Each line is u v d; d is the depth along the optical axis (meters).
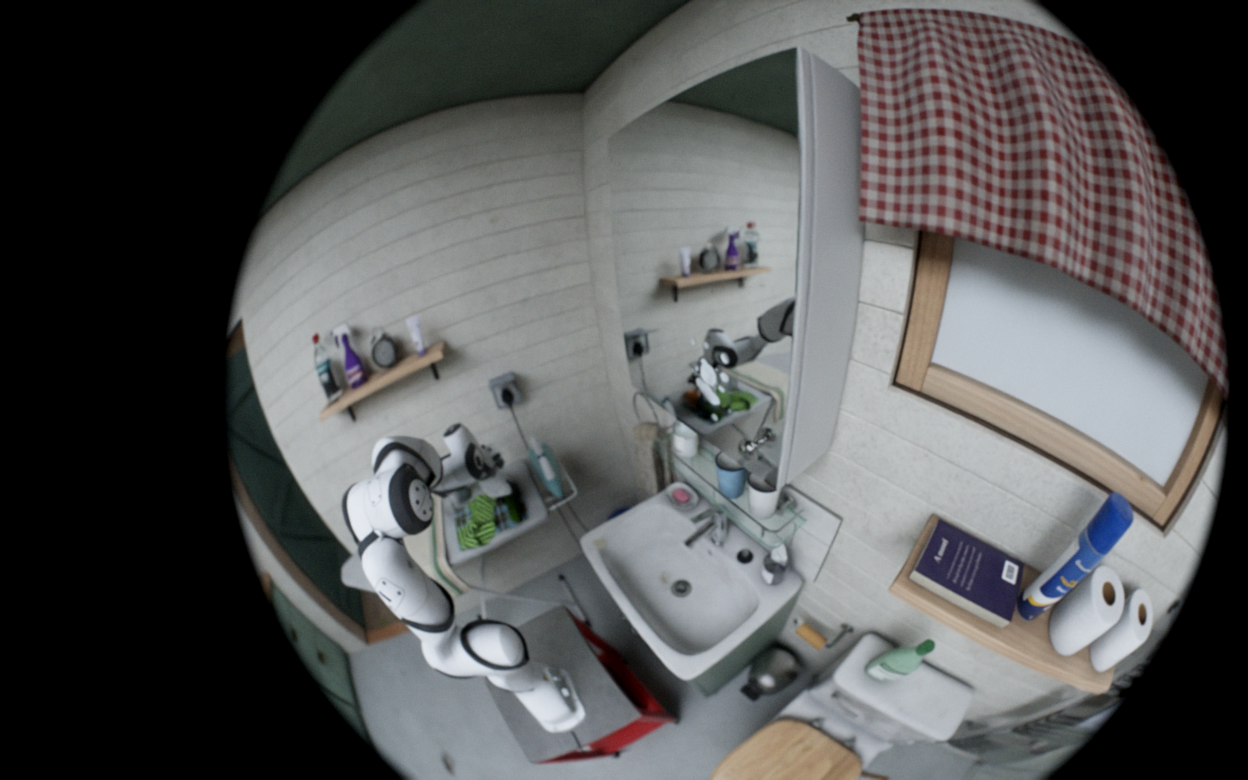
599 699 0.491
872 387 0.448
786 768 0.435
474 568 1.119
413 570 0.254
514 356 1.035
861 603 0.627
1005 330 0.304
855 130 0.269
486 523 0.800
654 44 0.423
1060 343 0.241
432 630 0.233
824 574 0.700
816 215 0.281
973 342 0.348
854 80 0.250
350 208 0.319
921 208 0.243
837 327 0.394
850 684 0.485
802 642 0.956
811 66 0.188
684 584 0.872
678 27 0.355
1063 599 0.187
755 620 0.653
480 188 0.685
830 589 0.703
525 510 0.879
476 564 1.125
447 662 0.248
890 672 0.431
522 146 0.707
